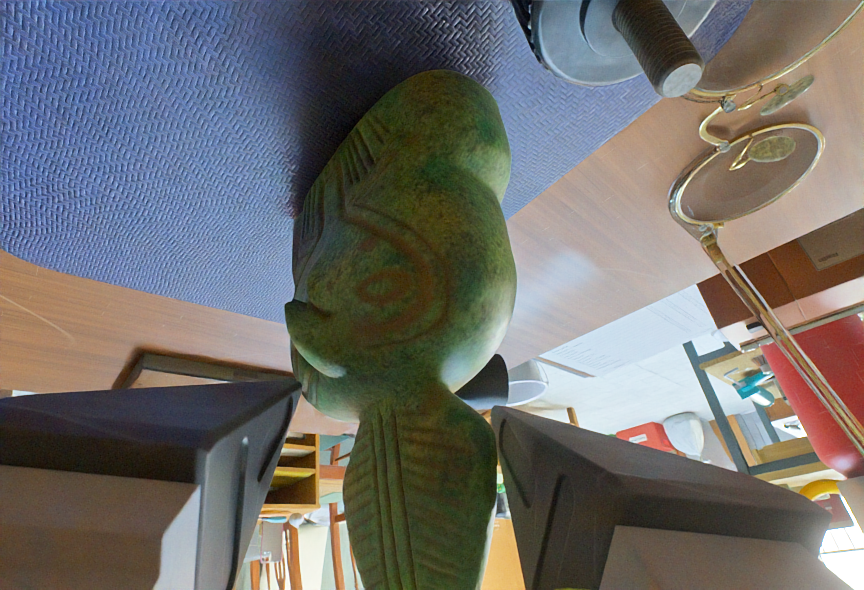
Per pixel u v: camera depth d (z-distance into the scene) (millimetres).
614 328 577
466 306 95
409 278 95
